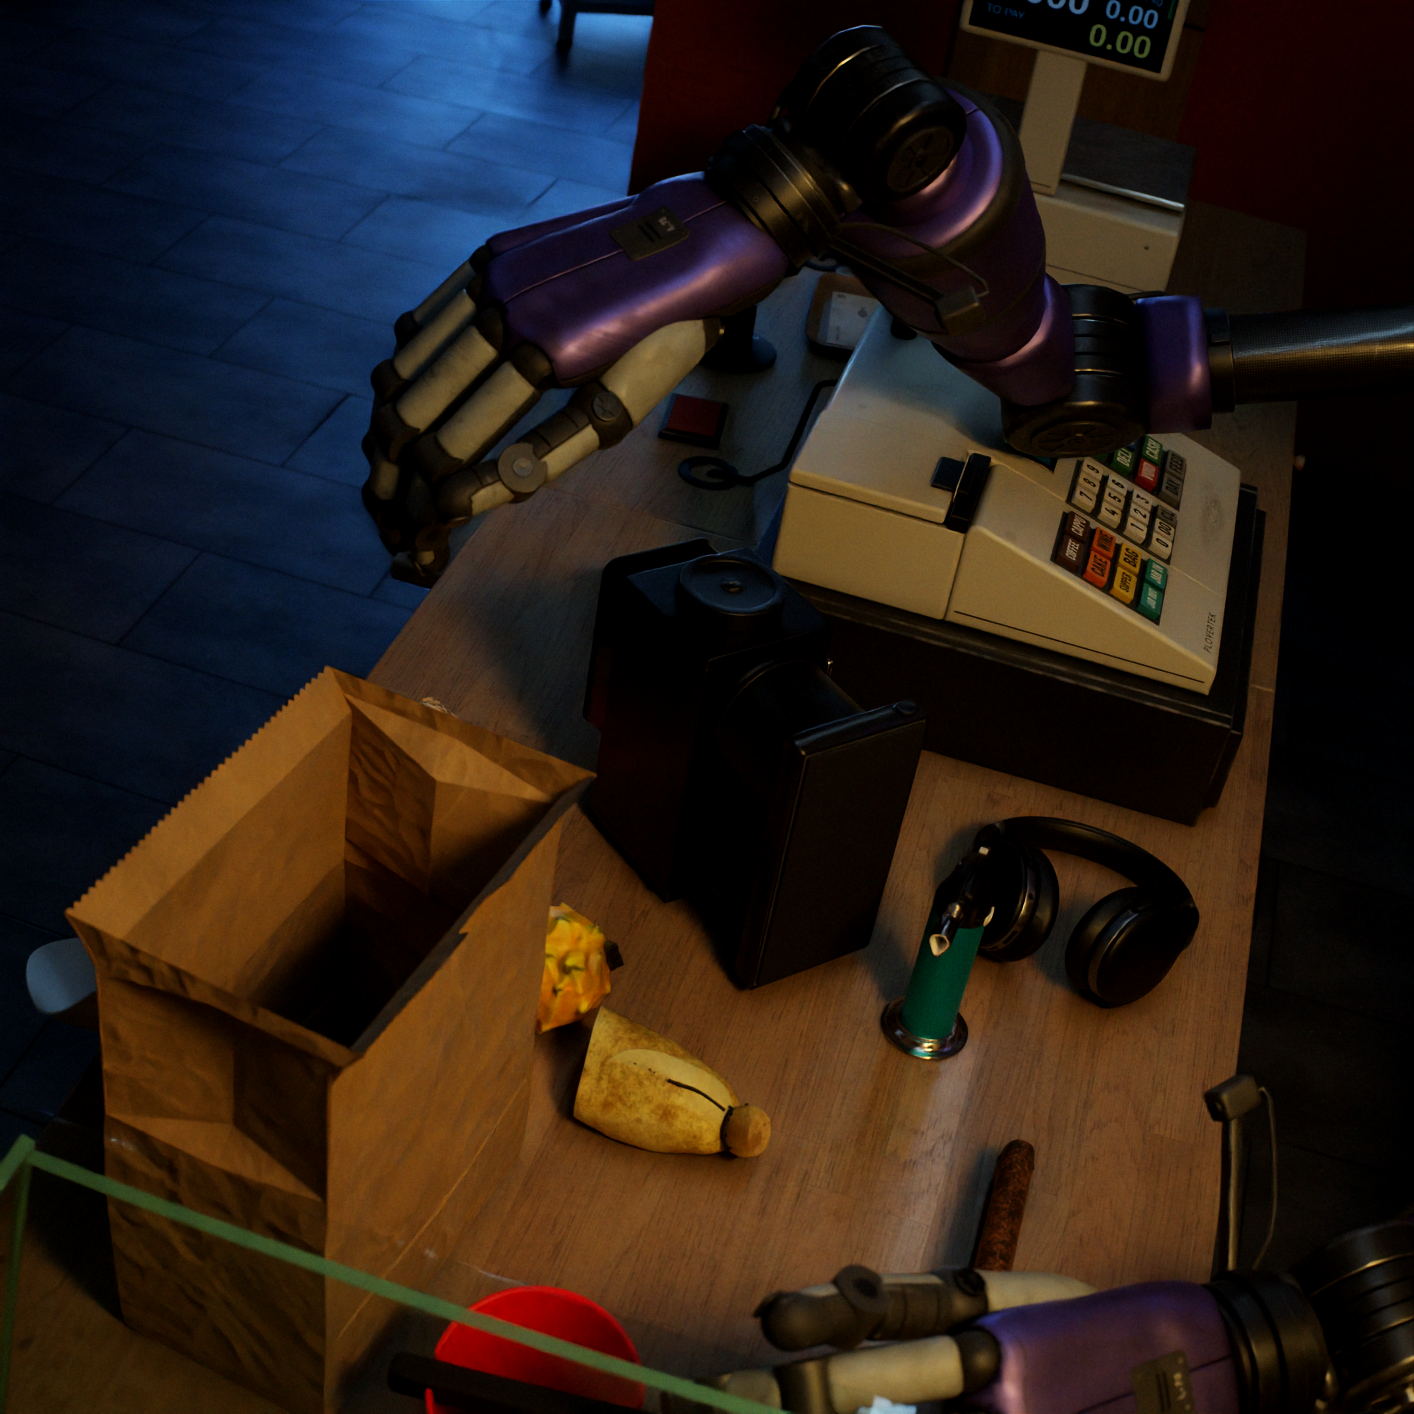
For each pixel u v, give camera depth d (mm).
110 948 954
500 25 5619
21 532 3346
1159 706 1615
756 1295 1237
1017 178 1281
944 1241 1292
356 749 1159
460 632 1734
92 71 4995
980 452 1692
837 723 1332
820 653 1430
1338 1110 2732
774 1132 1346
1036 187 2395
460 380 1191
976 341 1432
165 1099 1017
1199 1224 1331
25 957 2596
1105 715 1632
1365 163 3693
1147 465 1792
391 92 5105
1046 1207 1326
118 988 974
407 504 1208
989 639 1652
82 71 4988
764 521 1945
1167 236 2380
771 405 2127
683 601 1405
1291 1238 2536
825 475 1619
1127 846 1597
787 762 1318
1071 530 1650
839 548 1648
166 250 4234
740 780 1394
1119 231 2393
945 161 1238
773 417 2108
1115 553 1670
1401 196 3708
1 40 5110
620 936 1472
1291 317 1586
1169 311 1599
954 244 1281
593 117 5144
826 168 1217
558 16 5745
